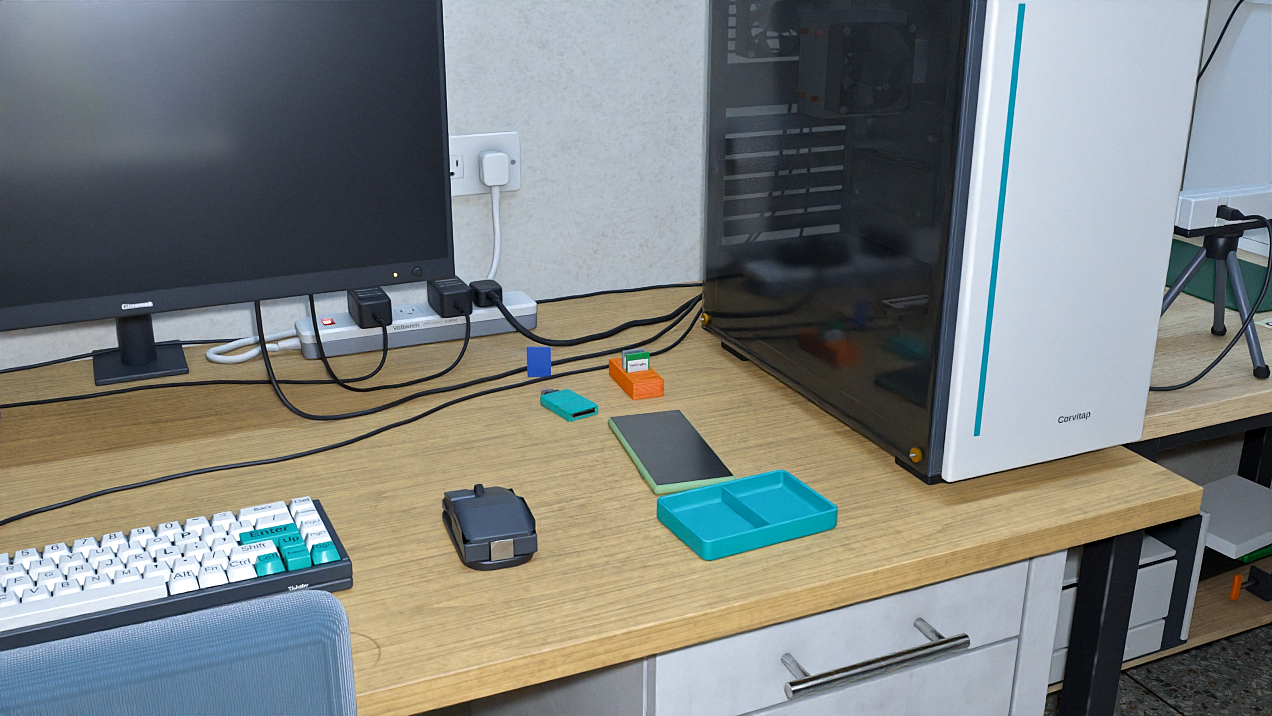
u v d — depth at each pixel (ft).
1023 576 3.516
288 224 3.412
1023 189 3.005
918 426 3.301
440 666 2.569
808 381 3.796
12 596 2.616
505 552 2.931
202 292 3.377
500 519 2.962
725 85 4.129
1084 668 4.144
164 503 3.253
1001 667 3.602
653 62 4.824
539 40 4.609
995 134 2.917
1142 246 3.232
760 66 4.160
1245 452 6.837
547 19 4.596
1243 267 5.134
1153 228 3.228
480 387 4.037
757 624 2.852
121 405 3.880
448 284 4.405
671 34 4.818
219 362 4.223
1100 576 4.016
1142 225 3.208
